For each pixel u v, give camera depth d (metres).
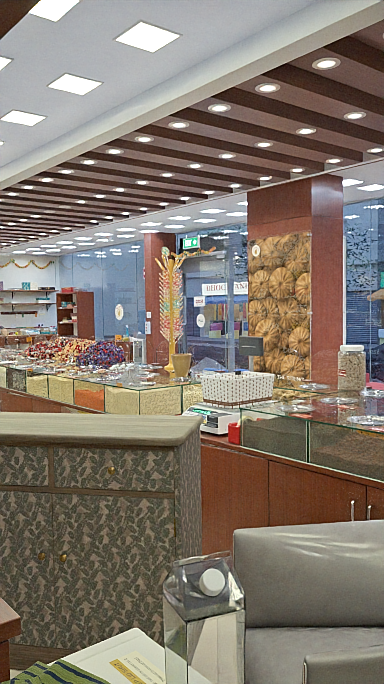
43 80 3.327
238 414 3.193
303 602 1.686
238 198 6.650
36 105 3.730
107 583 2.194
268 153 4.686
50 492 2.216
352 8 2.375
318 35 2.556
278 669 1.507
